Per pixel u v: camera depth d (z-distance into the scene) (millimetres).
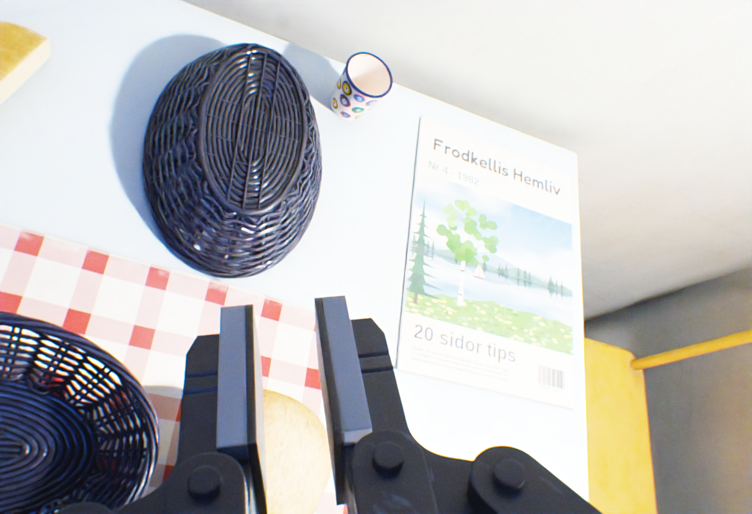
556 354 699
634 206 978
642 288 1267
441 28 676
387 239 657
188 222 536
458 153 730
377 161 683
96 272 522
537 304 710
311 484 445
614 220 1024
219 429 110
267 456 428
